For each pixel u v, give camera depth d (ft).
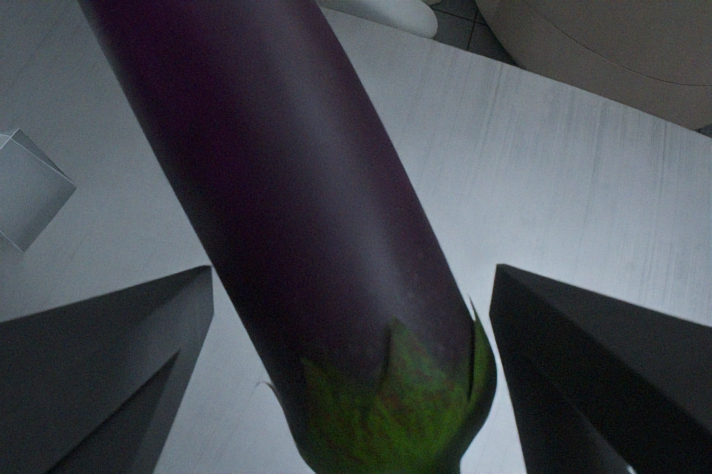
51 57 1.587
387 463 0.271
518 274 0.305
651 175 1.102
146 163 1.381
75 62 1.564
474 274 1.104
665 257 1.006
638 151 1.137
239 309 0.350
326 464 0.289
